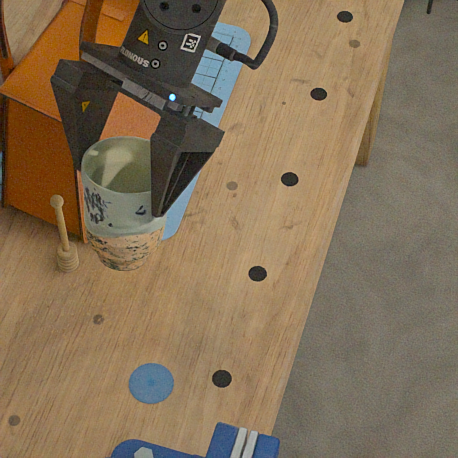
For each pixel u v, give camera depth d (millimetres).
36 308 1190
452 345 2158
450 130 2428
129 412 1130
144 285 1206
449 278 2236
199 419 1127
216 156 1297
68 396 1138
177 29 877
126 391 1142
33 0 1418
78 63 998
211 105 983
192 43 955
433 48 2548
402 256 2261
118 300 1196
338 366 2132
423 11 2607
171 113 946
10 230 1240
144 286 1206
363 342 2159
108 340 1172
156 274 1214
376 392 2105
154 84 944
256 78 1358
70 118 1003
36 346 1167
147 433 1119
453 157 2390
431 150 2399
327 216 1256
